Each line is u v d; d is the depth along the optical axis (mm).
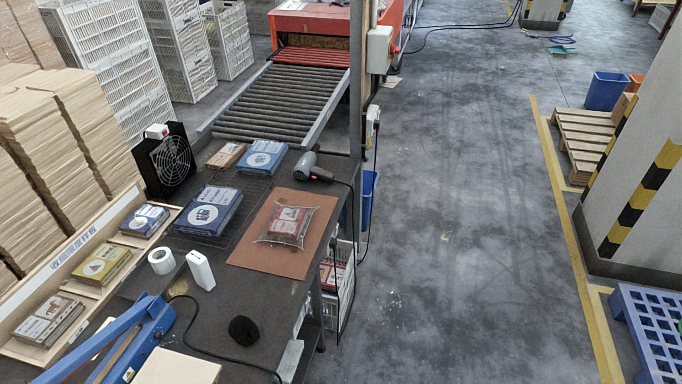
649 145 1736
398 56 4245
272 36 2884
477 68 4464
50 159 1709
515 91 3961
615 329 1854
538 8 5397
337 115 3614
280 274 1252
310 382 1681
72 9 2355
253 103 2213
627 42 5084
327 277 1987
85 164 1886
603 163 2156
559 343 1803
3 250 1593
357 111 1655
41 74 1893
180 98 3885
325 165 1741
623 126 2000
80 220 1915
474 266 2171
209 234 1324
